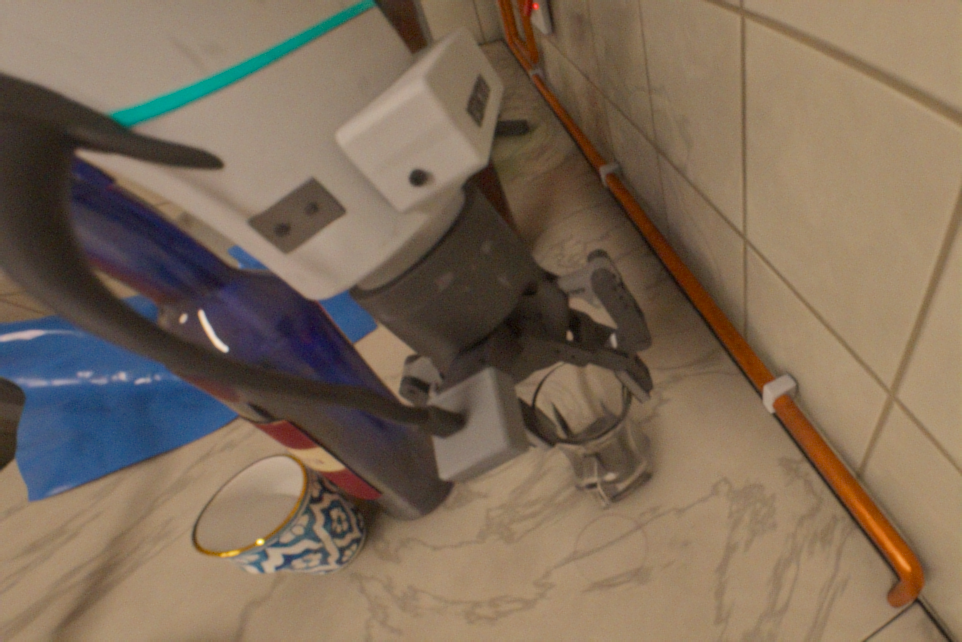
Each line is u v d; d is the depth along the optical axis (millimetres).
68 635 280
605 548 340
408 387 235
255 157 116
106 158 110
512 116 806
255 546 242
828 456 322
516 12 824
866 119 191
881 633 302
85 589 296
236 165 115
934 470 248
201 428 377
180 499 335
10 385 997
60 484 340
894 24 156
